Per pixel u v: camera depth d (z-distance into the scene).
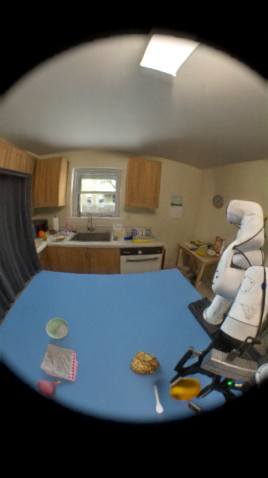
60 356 0.181
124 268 1.510
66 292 0.575
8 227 0.382
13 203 0.417
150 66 0.177
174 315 0.512
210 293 1.642
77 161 1.518
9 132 0.338
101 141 1.260
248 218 0.243
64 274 0.744
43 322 0.307
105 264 1.461
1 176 0.259
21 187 0.472
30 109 0.267
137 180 1.582
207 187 2.013
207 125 0.694
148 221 2.102
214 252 1.577
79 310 0.473
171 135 1.052
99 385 0.116
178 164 1.958
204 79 0.203
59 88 0.226
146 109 0.643
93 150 1.537
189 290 0.718
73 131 0.882
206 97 0.359
